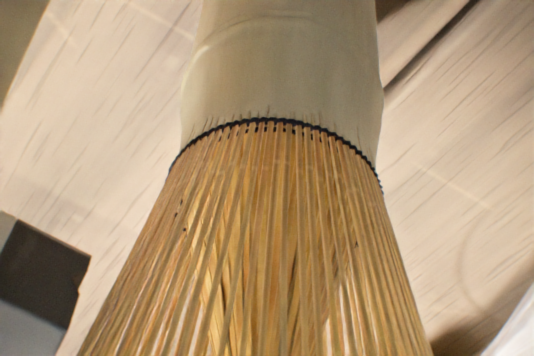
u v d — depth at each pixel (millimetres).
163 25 176
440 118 188
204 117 124
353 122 125
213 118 122
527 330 240
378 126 136
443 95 184
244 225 98
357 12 143
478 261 221
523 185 201
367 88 133
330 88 126
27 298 86
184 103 136
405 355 90
